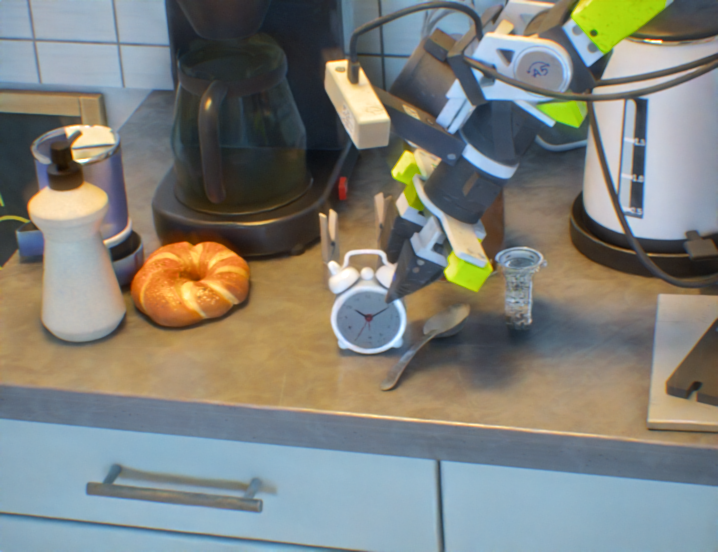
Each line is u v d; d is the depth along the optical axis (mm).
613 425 1601
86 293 1744
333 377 1690
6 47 2272
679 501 1646
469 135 1626
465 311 1746
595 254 1833
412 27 2135
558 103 1598
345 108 1568
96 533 1821
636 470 1594
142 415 1693
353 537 1749
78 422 1714
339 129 1971
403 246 1659
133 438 1758
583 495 1667
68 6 2227
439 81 1612
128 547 1819
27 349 1761
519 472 1672
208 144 1798
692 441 1574
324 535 1756
